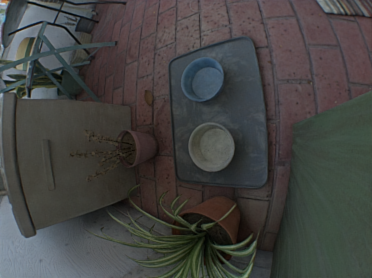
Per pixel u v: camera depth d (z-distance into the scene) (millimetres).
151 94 535
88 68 895
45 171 298
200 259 254
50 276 182
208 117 422
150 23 519
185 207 503
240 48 346
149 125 559
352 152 57
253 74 340
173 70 470
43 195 291
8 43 281
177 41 455
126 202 706
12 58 443
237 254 189
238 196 402
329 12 174
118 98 660
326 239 70
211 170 382
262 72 331
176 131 485
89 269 266
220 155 408
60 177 349
